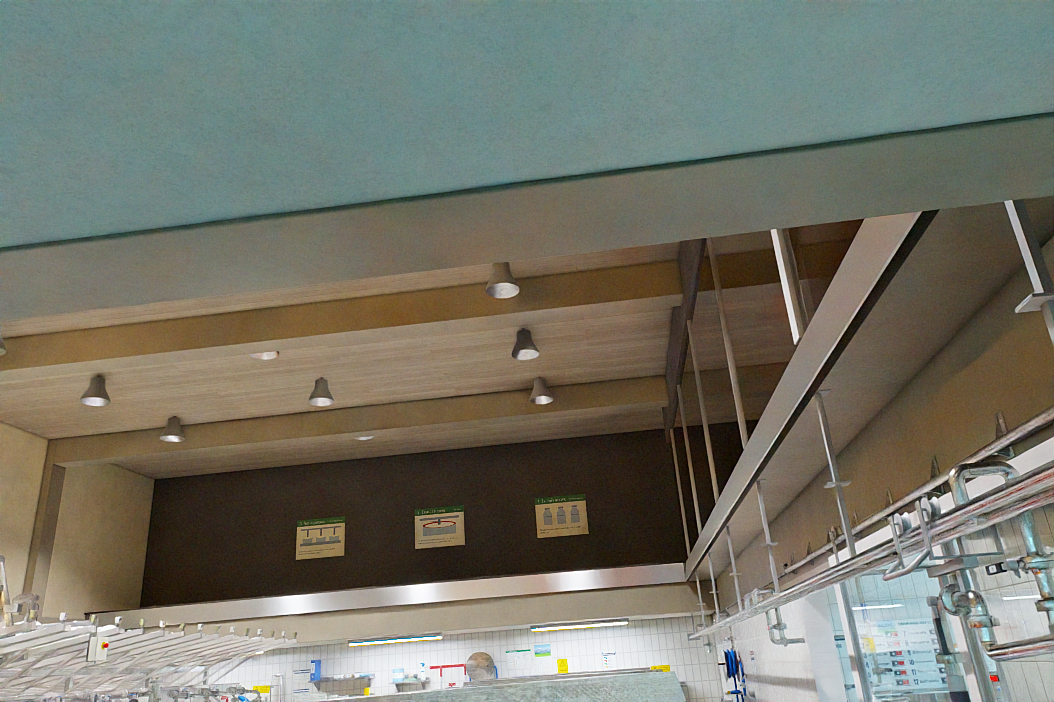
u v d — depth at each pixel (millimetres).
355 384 11162
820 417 3578
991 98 1064
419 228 1248
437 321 8412
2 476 11509
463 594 12262
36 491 12138
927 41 954
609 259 8223
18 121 978
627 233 1307
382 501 14518
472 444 14497
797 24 913
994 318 2745
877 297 2704
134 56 891
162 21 848
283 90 955
